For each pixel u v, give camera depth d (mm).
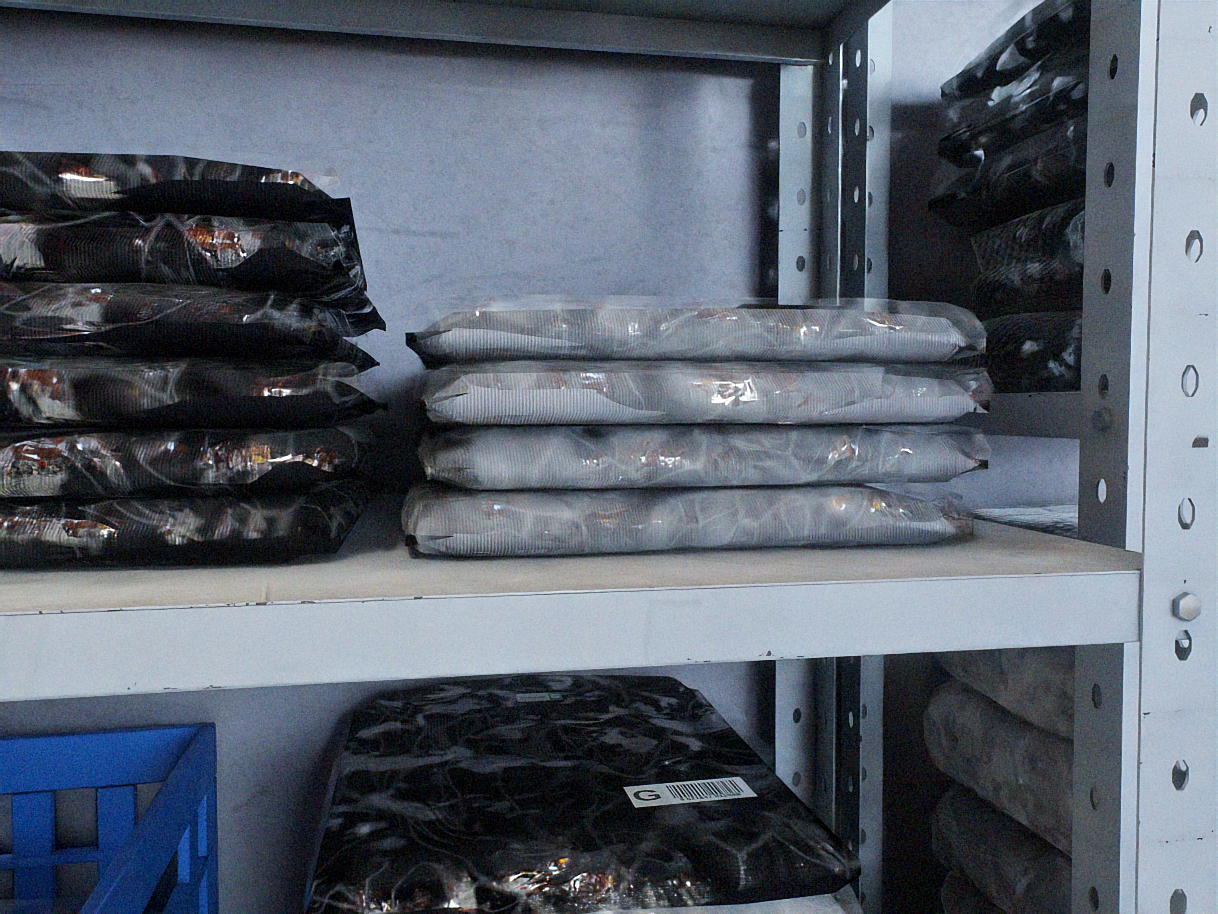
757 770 543
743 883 434
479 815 478
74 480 371
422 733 592
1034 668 634
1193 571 380
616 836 456
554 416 400
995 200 681
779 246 758
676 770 533
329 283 424
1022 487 844
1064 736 609
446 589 339
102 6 660
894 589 359
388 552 425
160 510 387
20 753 640
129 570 380
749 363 465
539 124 752
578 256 763
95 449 380
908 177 811
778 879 438
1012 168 641
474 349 400
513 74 747
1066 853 616
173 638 313
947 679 839
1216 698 385
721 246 784
